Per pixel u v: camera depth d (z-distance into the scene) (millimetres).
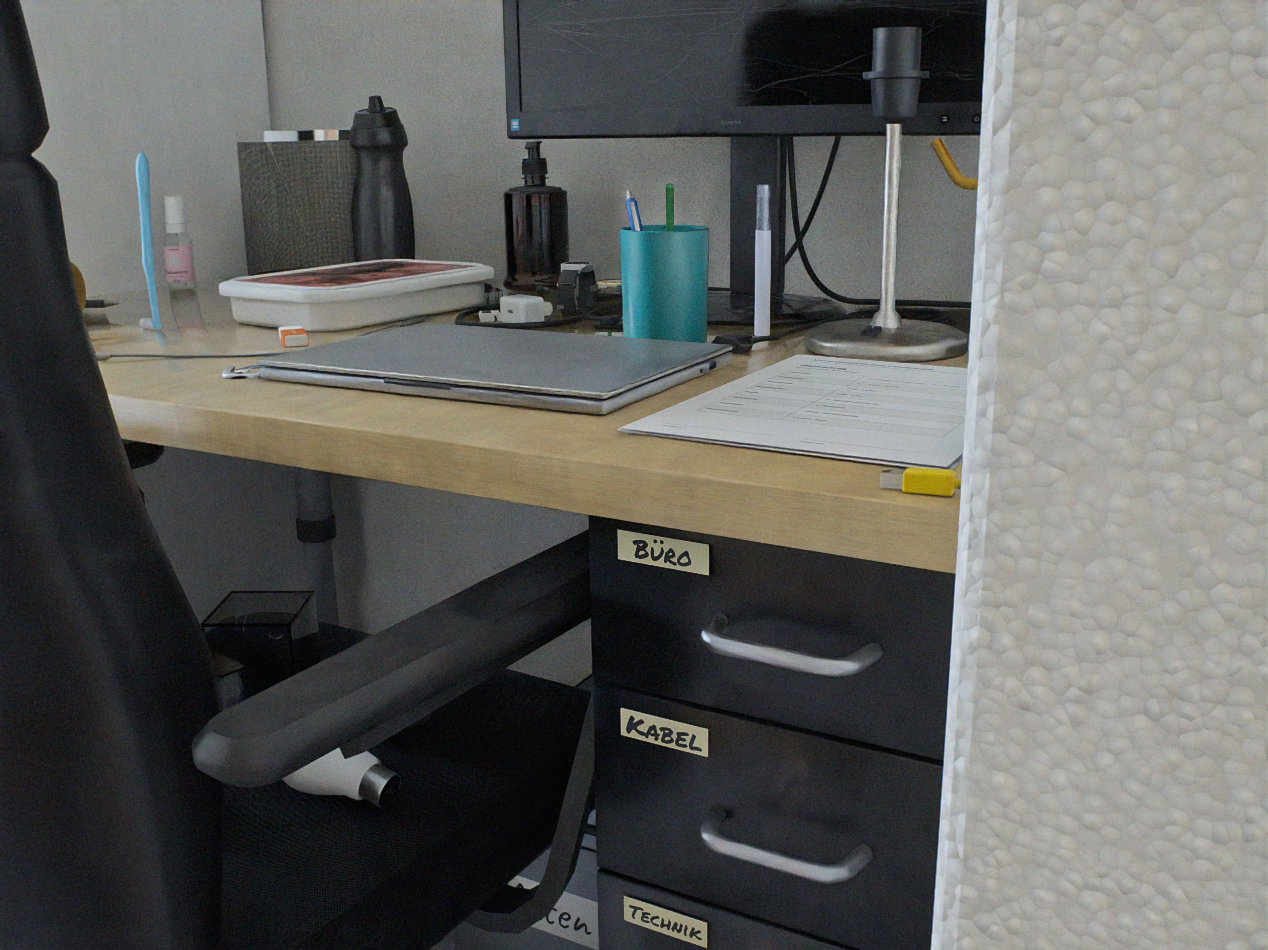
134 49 1555
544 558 828
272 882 794
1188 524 155
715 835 731
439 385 892
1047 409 161
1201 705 160
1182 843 165
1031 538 166
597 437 774
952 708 179
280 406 876
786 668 677
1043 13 150
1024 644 170
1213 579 155
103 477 617
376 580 1898
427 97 1638
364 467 811
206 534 1758
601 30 1294
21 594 600
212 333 1212
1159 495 156
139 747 638
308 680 646
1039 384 160
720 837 729
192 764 663
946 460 695
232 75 1698
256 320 1248
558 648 1748
